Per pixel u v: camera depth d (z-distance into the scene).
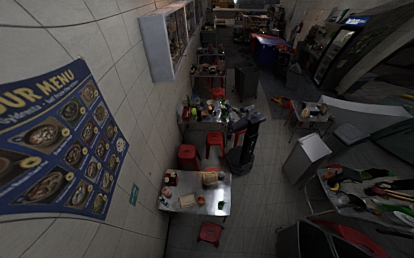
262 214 2.348
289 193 2.521
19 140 0.510
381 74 4.884
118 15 0.962
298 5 6.556
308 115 2.684
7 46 0.509
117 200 1.055
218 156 3.212
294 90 4.529
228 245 2.066
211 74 3.834
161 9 1.507
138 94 1.454
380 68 5.152
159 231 1.867
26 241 0.568
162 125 2.174
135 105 1.410
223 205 1.767
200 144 3.435
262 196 2.572
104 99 0.945
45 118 0.562
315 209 2.261
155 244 1.688
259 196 2.580
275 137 3.401
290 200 2.429
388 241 2.069
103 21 0.835
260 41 4.674
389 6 3.292
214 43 6.143
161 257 1.862
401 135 2.750
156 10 1.491
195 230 2.276
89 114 0.801
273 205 2.425
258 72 3.635
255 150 3.231
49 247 0.627
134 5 1.145
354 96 4.215
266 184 2.716
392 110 2.683
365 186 1.807
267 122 3.708
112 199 0.993
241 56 6.181
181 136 3.302
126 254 1.104
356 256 1.454
